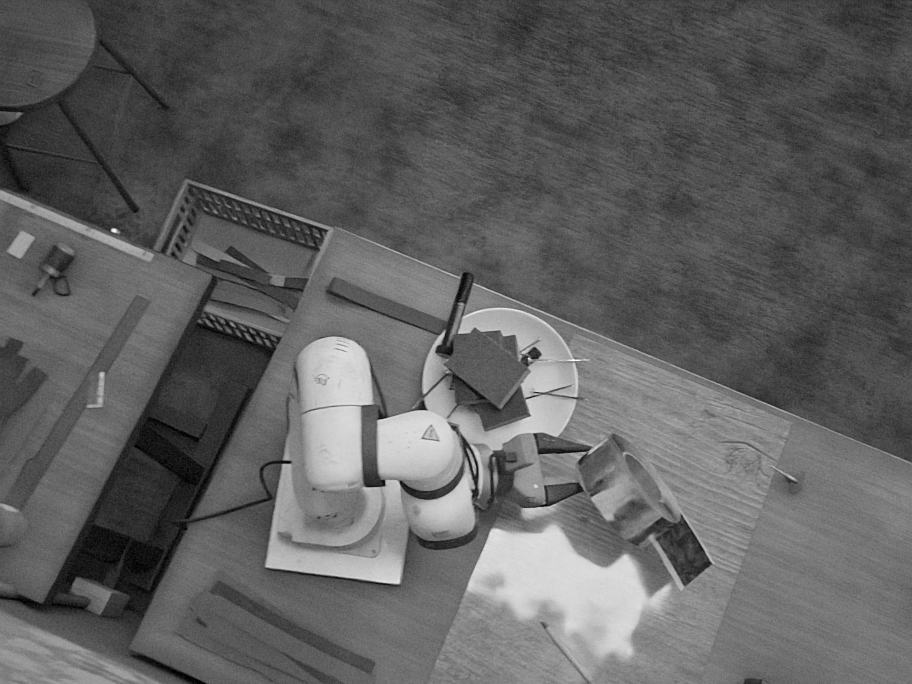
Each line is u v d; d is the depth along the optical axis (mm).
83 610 1965
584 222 2641
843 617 1646
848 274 2615
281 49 2753
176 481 2467
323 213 2639
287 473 1599
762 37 2778
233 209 2527
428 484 1252
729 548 1669
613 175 2674
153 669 1593
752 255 2624
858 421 2522
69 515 1691
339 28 2770
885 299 2600
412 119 2707
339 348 1237
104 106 2706
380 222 2635
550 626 1636
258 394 1724
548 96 2728
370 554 1639
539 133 2701
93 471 1709
